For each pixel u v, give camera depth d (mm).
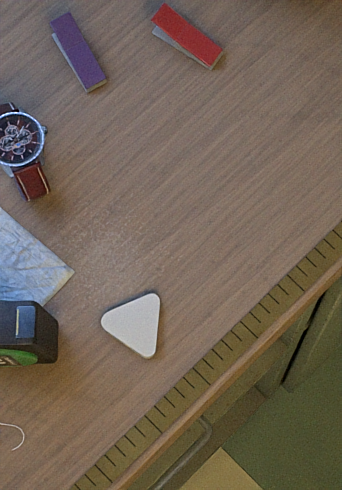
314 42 1141
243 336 1070
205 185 1105
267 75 1132
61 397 1057
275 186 1106
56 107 1122
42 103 1123
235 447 1951
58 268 1084
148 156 1111
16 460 1043
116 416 1053
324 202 1102
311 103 1126
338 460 1948
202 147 1114
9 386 1059
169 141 1115
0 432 1049
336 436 1957
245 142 1116
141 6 1148
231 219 1098
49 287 1080
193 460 1840
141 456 1045
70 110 1121
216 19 1145
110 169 1108
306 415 1965
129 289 1081
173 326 1073
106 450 1046
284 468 1944
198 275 1085
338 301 1417
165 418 1052
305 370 1746
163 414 1053
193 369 1063
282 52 1138
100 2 1148
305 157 1113
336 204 1102
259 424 1961
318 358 1764
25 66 1132
